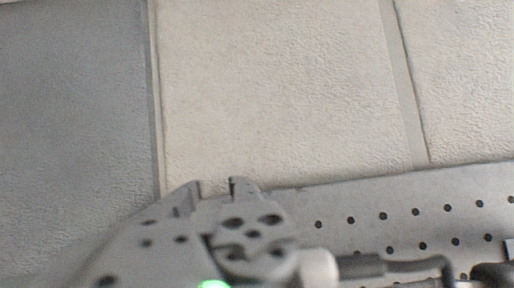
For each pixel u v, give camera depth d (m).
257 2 0.216
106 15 0.215
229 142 0.198
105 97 0.204
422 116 0.200
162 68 0.207
